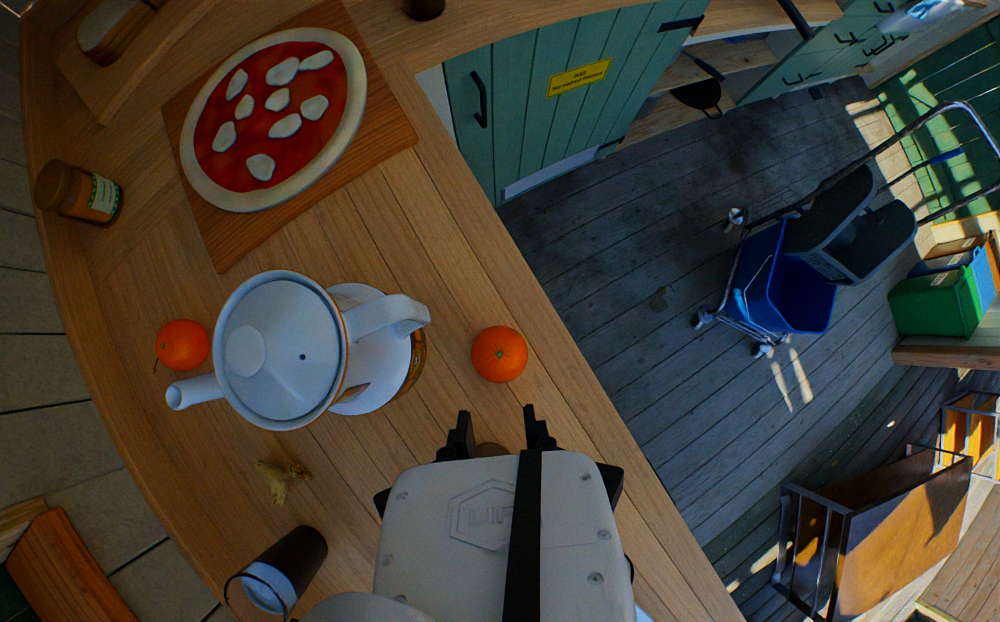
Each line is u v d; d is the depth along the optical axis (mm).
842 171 829
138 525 221
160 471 272
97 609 128
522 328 410
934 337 1644
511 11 372
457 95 503
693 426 1485
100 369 231
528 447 217
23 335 143
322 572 360
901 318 1756
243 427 328
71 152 202
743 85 1229
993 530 2171
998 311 1414
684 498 1499
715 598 509
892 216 912
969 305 1388
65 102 180
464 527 131
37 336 160
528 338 413
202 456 311
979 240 1543
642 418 1423
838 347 1686
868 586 1302
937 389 2005
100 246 243
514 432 415
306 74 296
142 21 192
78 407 196
